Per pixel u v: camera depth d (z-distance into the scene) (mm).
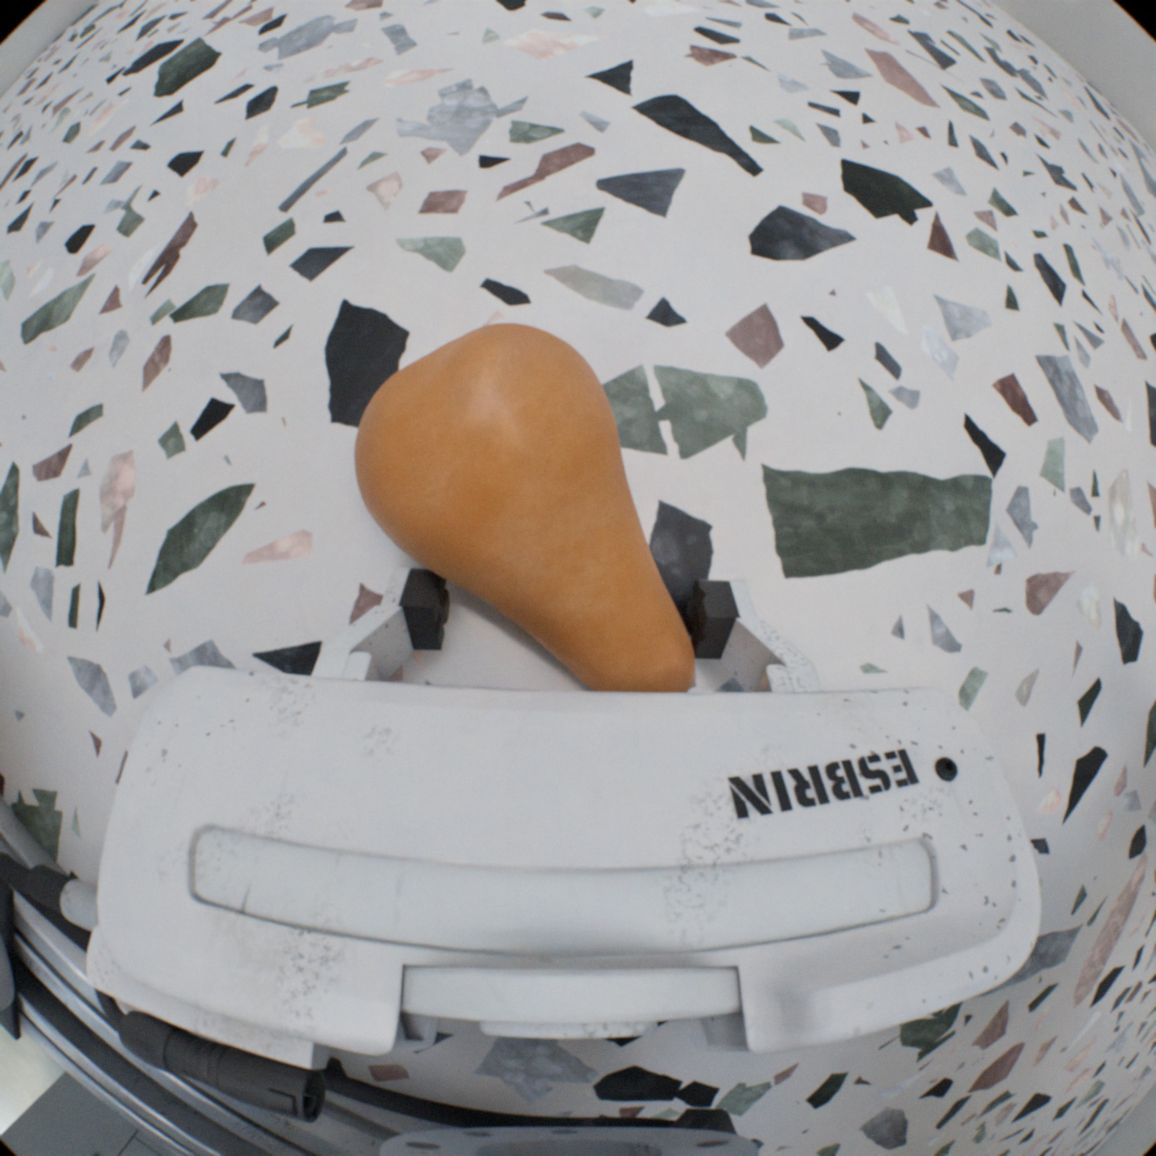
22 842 144
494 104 171
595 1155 65
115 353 161
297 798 86
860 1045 171
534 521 112
